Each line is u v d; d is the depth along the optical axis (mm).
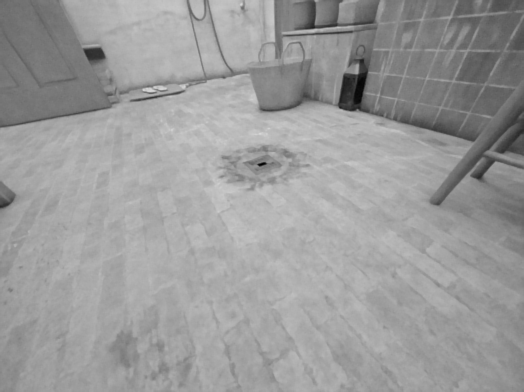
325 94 1357
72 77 1528
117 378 316
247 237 516
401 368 301
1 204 693
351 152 820
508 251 434
